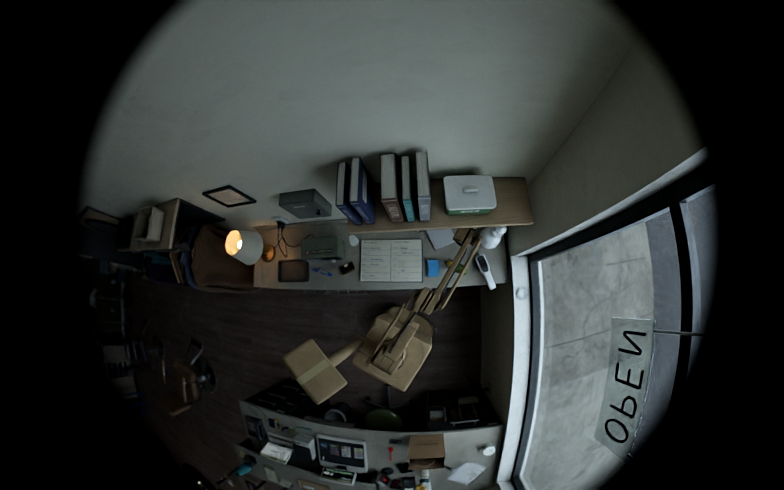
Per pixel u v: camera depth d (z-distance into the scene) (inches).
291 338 92.57
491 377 66.78
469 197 34.78
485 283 55.25
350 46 15.04
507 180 38.69
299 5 10.22
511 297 54.57
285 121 23.61
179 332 100.24
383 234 61.01
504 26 12.16
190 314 101.72
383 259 59.07
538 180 37.35
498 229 46.05
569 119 21.85
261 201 46.17
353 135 27.88
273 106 20.79
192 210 44.85
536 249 44.95
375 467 45.90
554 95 18.68
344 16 11.99
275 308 96.42
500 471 38.67
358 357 49.05
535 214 40.13
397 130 27.32
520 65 15.94
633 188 14.63
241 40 11.72
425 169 29.87
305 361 23.98
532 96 19.66
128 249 38.68
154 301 108.52
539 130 25.24
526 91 19.13
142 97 11.85
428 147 31.06
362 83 19.53
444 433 47.11
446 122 25.70
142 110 13.44
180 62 10.87
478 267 54.64
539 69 15.82
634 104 11.53
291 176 36.99
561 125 23.34
